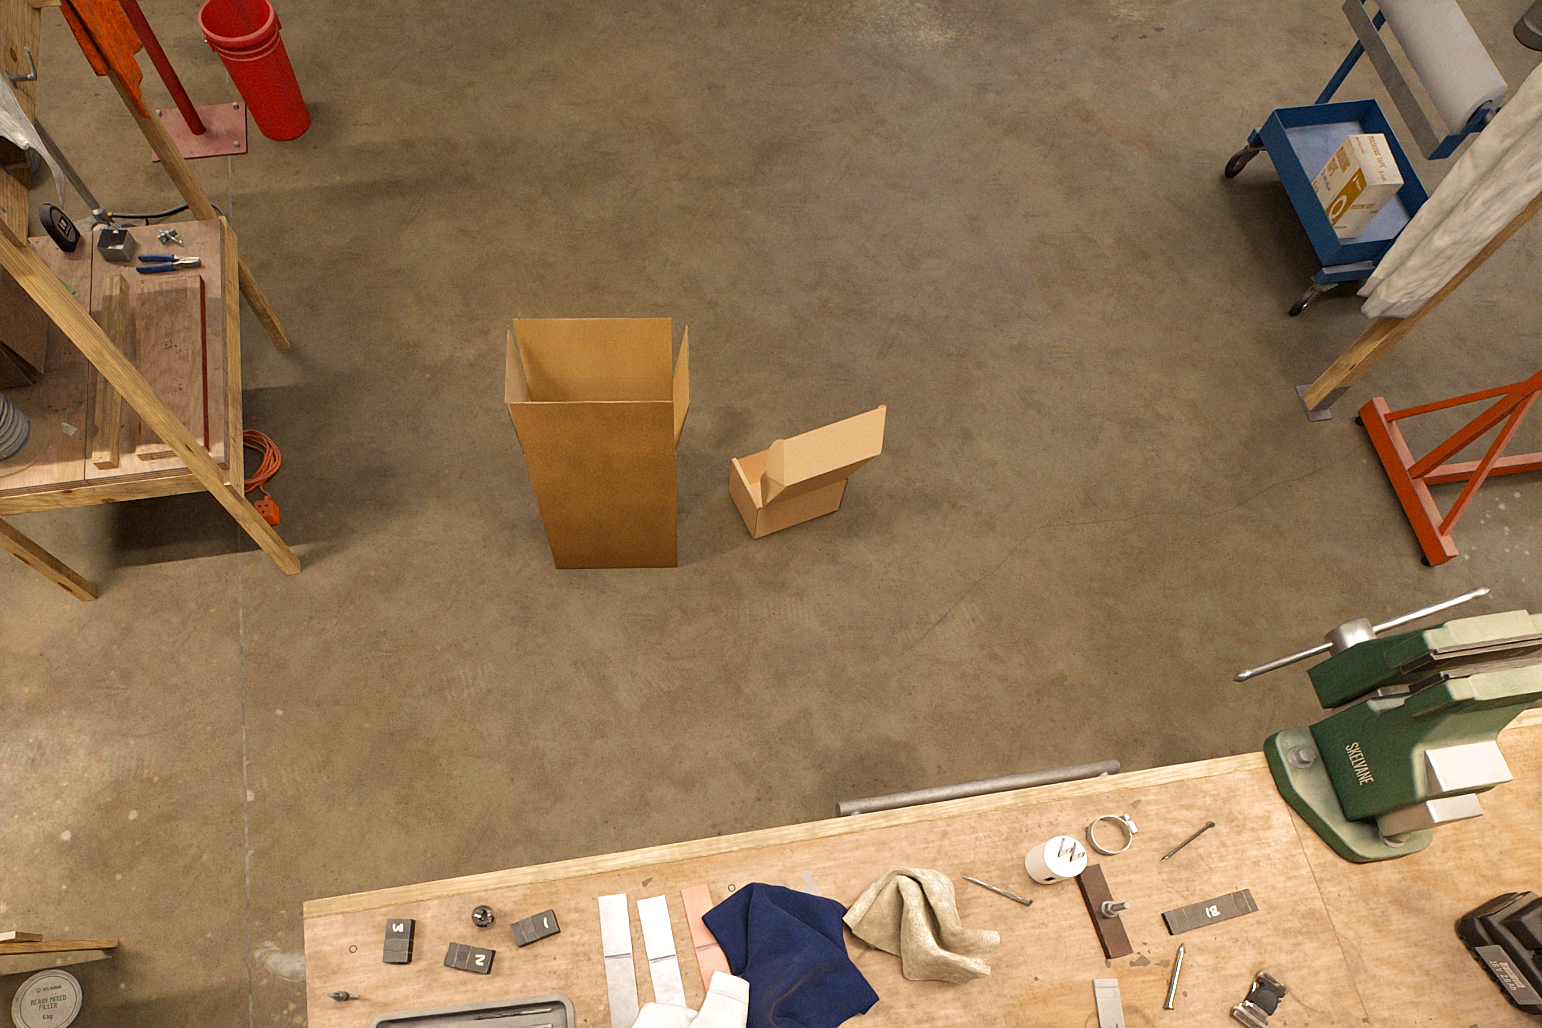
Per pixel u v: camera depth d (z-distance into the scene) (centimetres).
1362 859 56.8
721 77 205.2
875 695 159.9
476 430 174.8
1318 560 170.4
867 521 170.7
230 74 183.4
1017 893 56.7
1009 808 58.5
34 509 139.0
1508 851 58.3
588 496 142.7
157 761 153.1
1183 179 199.1
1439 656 47.6
